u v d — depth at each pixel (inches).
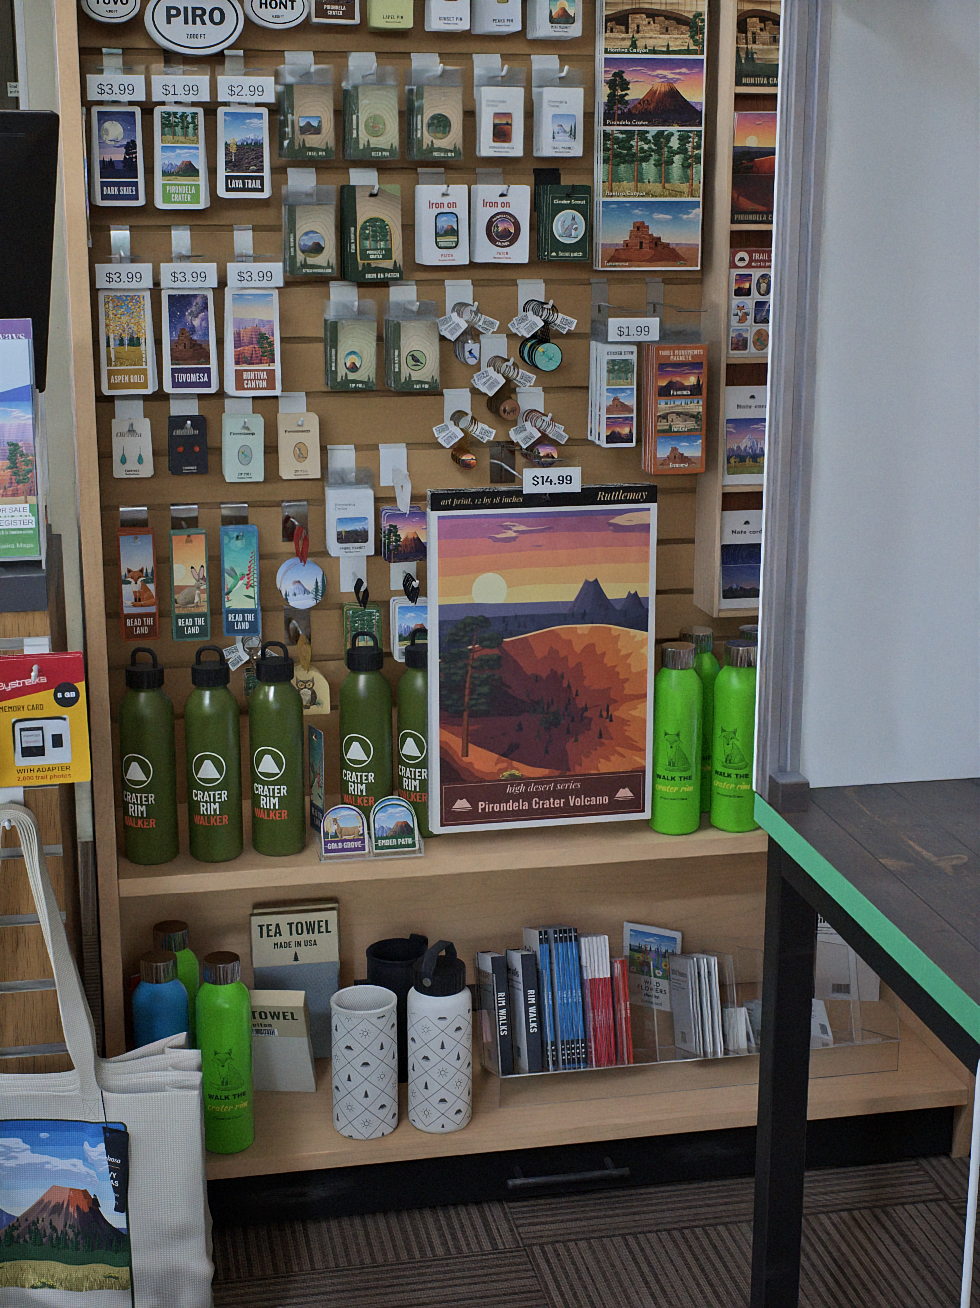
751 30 103.25
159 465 104.80
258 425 101.30
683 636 106.17
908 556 64.81
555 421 108.72
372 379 102.30
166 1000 96.81
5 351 76.61
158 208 101.63
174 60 99.96
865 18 60.22
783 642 63.42
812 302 60.84
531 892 115.42
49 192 88.29
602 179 103.84
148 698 97.80
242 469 101.48
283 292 103.97
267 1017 100.19
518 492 98.15
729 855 117.51
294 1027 100.76
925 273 62.57
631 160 103.88
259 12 95.84
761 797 65.13
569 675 101.03
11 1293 80.58
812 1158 106.62
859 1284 96.27
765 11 103.35
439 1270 97.42
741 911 118.58
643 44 102.53
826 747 65.90
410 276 105.15
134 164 95.96
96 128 95.00
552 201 100.59
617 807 103.40
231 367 99.30
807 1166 106.68
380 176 103.56
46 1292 80.31
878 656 65.47
